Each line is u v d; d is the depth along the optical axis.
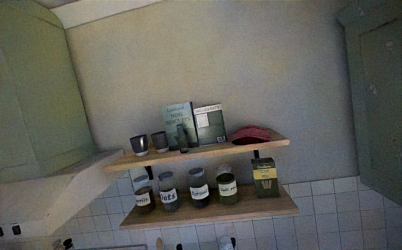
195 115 0.732
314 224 0.873
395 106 0.593
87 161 0.810
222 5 0.802
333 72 0.781
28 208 0.557
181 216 0.732
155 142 0.762
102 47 0.896
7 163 0.692
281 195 0.741
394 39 0.557
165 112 0.747
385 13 0.563
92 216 1.029
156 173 0.949
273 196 0.733
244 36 0.807
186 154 0.673
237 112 0.855
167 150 0.797
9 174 0.684
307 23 0.769
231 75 0.836
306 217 0.873
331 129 0.813
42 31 0.787
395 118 0.600
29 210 0.549
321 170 0.841
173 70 0.867
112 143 0.958
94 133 0.963
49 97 0.763
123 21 0.866
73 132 0.853
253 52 0.811
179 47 0.849
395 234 0.831
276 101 0.826
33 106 0.691
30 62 0.710
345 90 0.785
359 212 0.839
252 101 0.840
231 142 0.663
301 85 0.804
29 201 0.582
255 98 0.836
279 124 0.838
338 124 0.806
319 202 0.856
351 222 0.849
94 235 1.042
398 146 0.608
